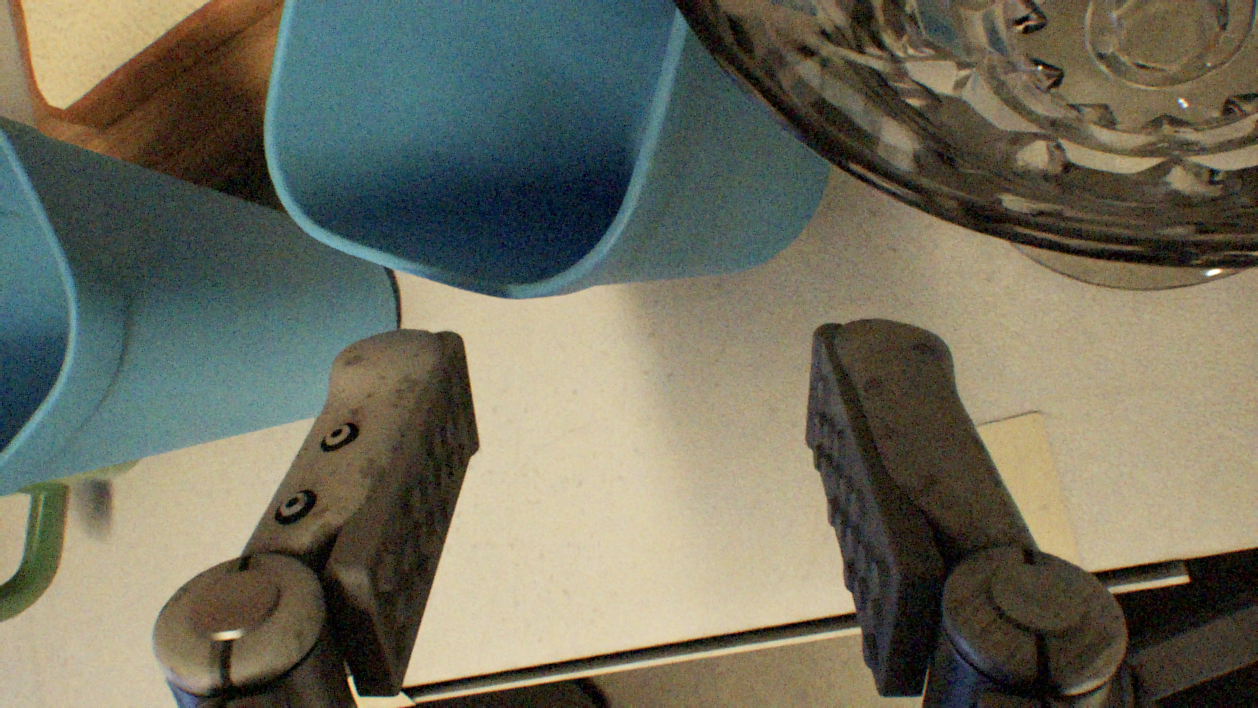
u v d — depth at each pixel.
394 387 0.092
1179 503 0.172
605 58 0.197
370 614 0.074
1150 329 0.174
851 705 0.936
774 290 0.207
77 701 0.316
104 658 0.310
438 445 0.090
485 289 0.121
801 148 0.171
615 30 0.192
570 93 0.195
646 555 0.221
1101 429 0.178
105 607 0.309
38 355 0.218
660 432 0.219
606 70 0.200
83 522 0.315
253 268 0.204
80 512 0.315
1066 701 0.062
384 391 0.091
